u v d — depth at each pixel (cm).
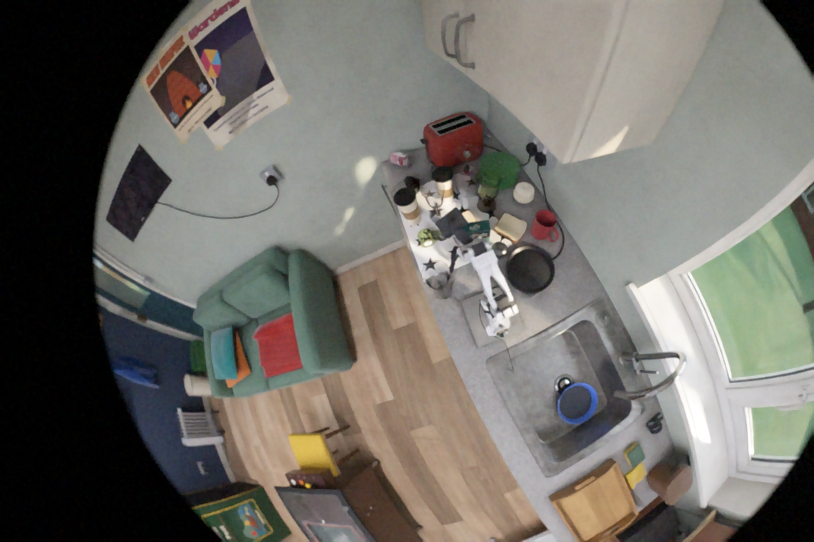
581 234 83.0
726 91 16.2
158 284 53.3
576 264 84.2
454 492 106.4
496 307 51.9
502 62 33.5
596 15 13.3
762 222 25.5
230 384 86.0
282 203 94.4
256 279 94.4
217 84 29.2
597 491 45.2
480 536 84.6
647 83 21.9
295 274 113.8
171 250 54.2
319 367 95.9
